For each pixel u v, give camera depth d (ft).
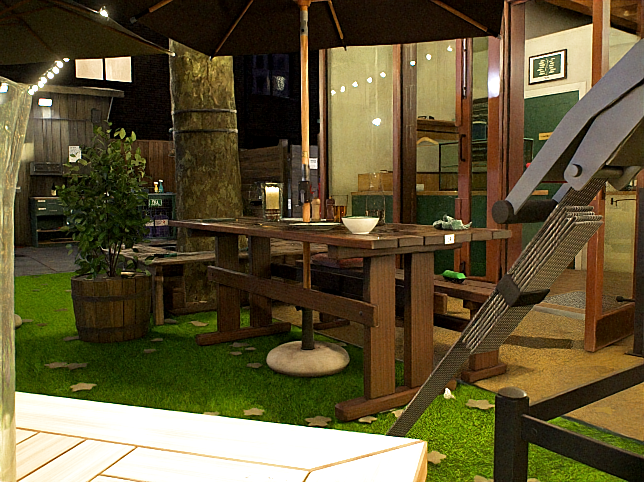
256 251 12.117
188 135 15.929
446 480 6.165
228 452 1.407
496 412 3.074
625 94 1.301
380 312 7.898
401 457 1.371
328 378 9.546
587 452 2.706
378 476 1.281
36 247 33.033
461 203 15.905
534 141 22.985
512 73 15.231
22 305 15.934
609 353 10.708
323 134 21.852
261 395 8.719
